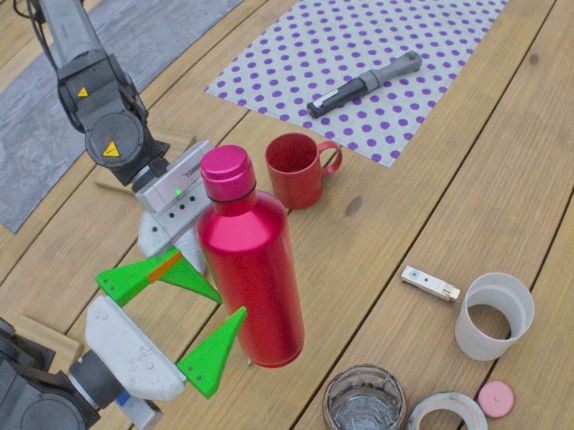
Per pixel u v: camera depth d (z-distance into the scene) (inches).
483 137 33.62
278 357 24.18
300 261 31.10
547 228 30.43
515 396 26.68
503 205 31.35
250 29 40.51
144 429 19.31
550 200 31.21
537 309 28.49
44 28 45.67
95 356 17.24
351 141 34.29
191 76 38.72
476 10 39.48
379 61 37.36
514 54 36.90
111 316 18.37
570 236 30.11
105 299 18.84
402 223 31.47
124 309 31.01
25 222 34.72
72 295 31.80
